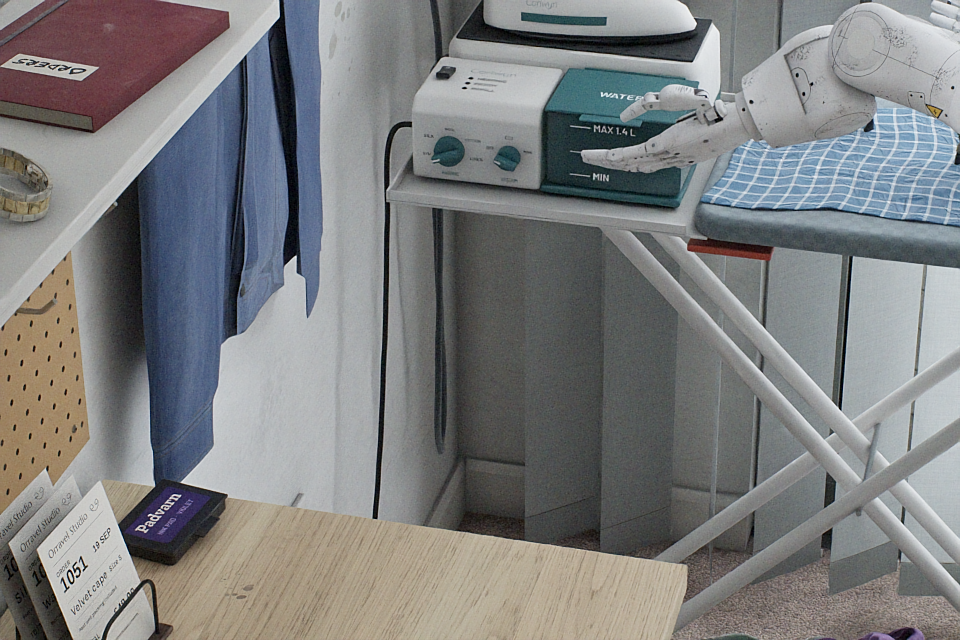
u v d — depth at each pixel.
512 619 2.037
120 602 1.970
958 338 3.260
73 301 2.103
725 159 2.844
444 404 3.337
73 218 1.578
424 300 3.370
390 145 2.904
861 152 2.859
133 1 1.881
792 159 2.843
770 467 3.399
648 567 2.106
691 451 3.577
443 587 2.077
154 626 2.011
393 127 2.895
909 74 2.252
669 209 2.791
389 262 3.168
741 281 3.424
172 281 2.211
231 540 2.138
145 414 2.359
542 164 2.815
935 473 3.363
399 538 2.143
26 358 2.019
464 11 3.334
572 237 3.349
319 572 2.096
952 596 3.032
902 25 2.261
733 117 2.359
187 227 2.212
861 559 3.465
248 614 2.041
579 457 3.532
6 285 1.496
